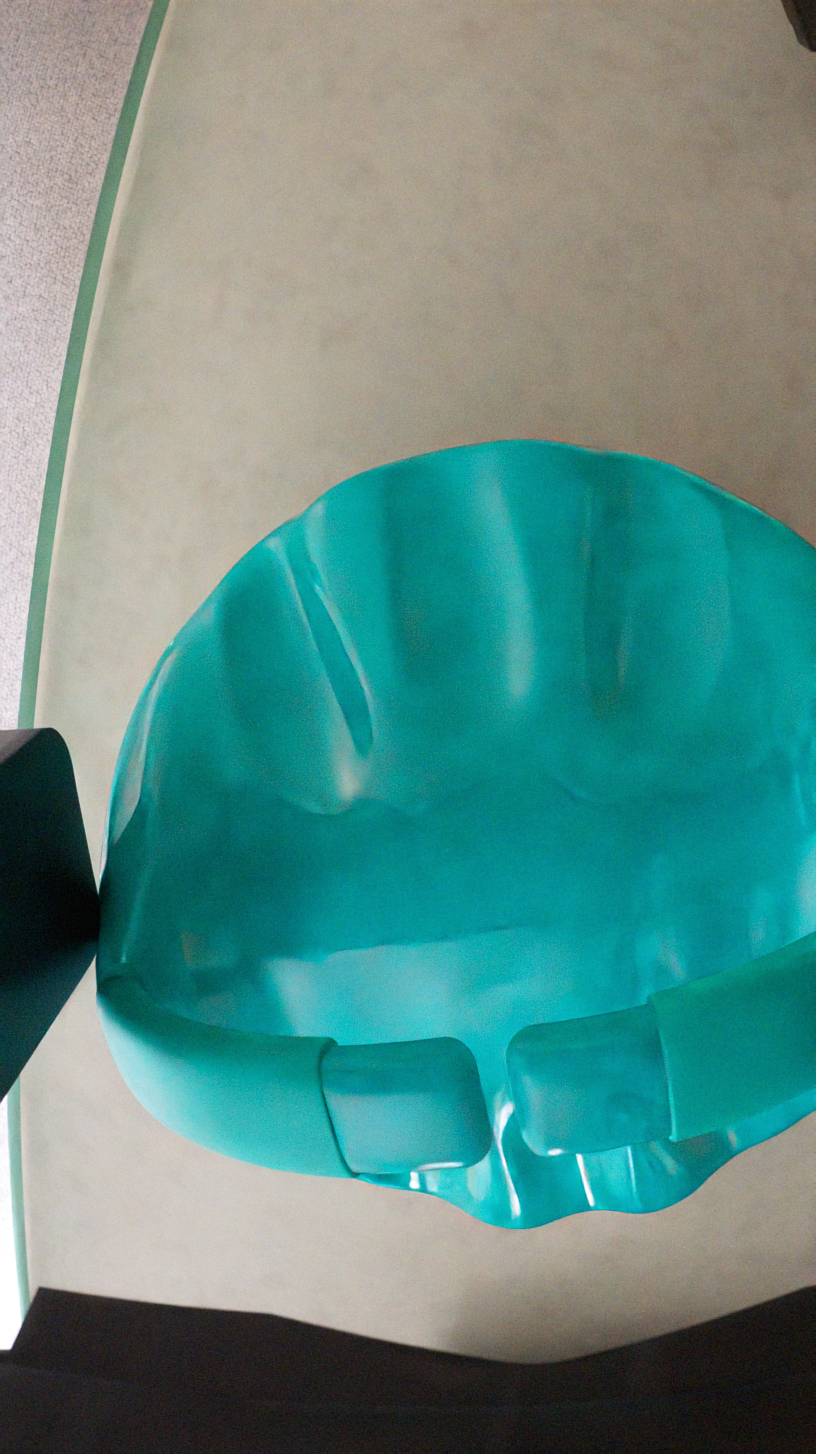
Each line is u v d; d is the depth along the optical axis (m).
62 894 0.087
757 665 0.085
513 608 0.087
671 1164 0.097
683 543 0.089
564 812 0.084
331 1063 0.064
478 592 0.089
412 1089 0.062
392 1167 0.064
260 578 0.097
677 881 0.084
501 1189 0.100
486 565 0.089
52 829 0.086
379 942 0.088
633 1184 0.098
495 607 0.089
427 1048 0.063
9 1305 1.170
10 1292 1.162
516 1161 0.097
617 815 0.084
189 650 0.096
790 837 0.084
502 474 0.089
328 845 0.089
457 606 0.090
